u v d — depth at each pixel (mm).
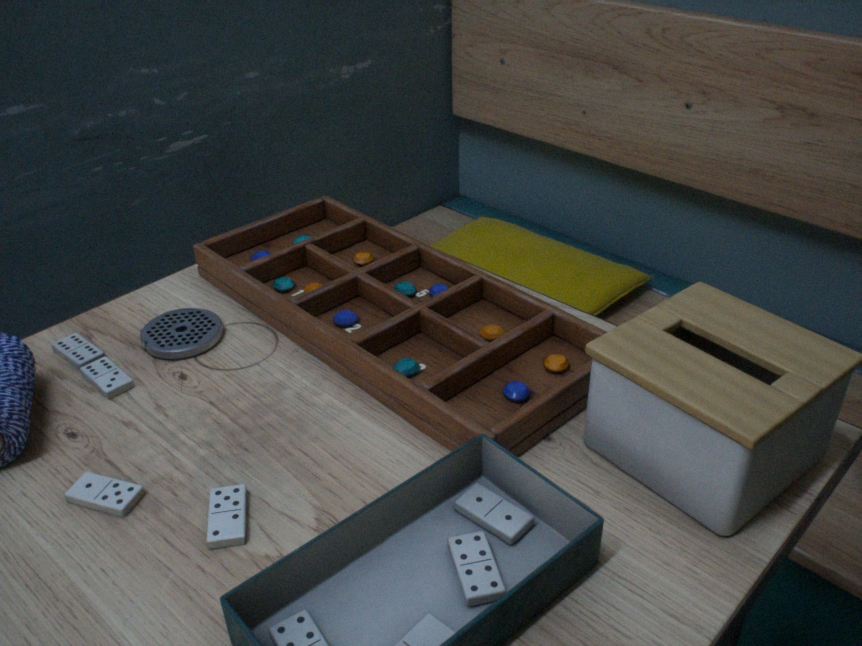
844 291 1123
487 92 1401
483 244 1303
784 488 539
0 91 938
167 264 1188
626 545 509
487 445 539
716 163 1147
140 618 472
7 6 909
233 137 1186
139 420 623
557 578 464
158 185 1129
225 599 434
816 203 1068
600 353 532
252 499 550
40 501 553
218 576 496
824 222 1071
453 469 532
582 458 576
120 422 621
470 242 1314
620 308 1236
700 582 484
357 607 471
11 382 590
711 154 1147
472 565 483
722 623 461
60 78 980
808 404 489
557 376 637
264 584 452
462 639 416
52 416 629
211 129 1154
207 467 577
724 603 471
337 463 577
